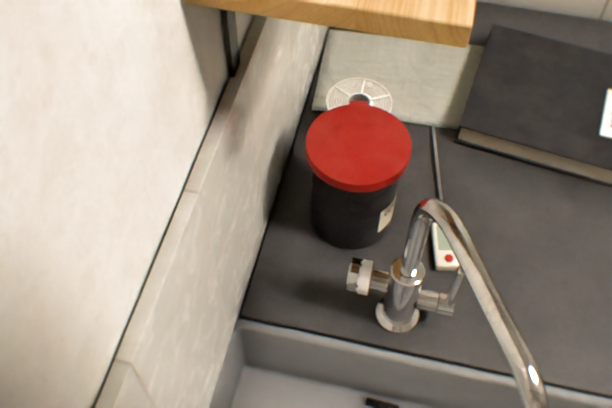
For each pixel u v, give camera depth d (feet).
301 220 2.985
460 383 2.650
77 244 1.317
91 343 1.475
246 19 2.209
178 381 2.032
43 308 1.231
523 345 1.692
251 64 2.166
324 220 2.798
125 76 1.385
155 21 1.482
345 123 2.635
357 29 1.545
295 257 2.881
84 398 1.495
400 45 3.589
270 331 2.696
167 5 1.532
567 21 3.703
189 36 1.712
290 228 2.962
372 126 2.626
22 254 1.125
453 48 3.577
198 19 1.754
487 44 3.418
